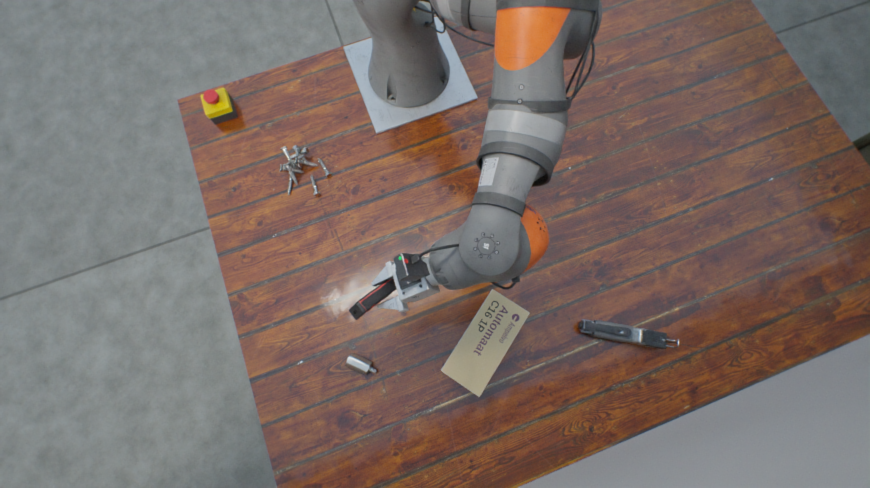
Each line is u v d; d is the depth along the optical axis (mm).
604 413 1052
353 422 1051
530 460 1026
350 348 1097
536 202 1196
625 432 1041
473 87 1293
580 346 1094
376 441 1040
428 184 1212
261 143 1249
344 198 1203
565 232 1173
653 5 1366
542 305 1122
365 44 1323
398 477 1019
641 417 1049
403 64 1135
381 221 1185
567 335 1102
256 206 1199
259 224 1185
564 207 1192
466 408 1058
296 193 1208
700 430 914
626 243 1164
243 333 1109
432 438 1041
